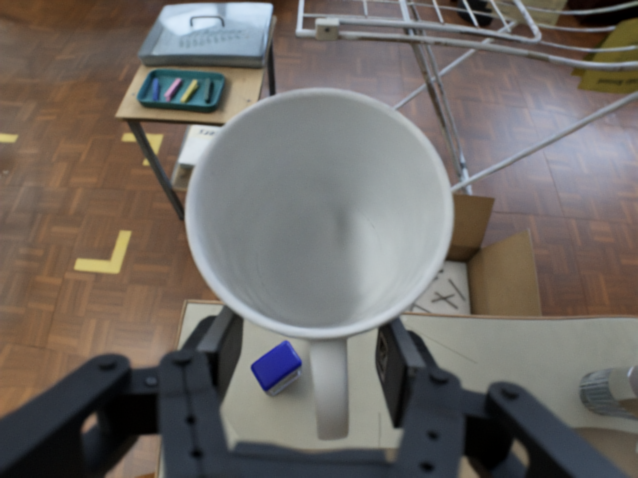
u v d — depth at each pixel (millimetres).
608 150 1618
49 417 65
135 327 1120
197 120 849
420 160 132
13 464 58
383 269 185
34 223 1272
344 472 65
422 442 66
